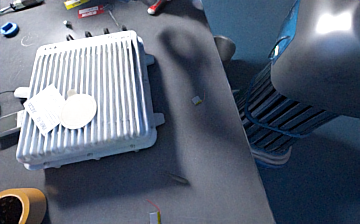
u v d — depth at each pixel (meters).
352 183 1.118
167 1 0.656
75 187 0.403
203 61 0.538
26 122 0.374
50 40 0.609
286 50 0.464
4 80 0.544
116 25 0.625
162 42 0.579
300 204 1.084
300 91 0.473
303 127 0.695
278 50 0.522
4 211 0.374
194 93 0.492
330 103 0.466
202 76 0.515
